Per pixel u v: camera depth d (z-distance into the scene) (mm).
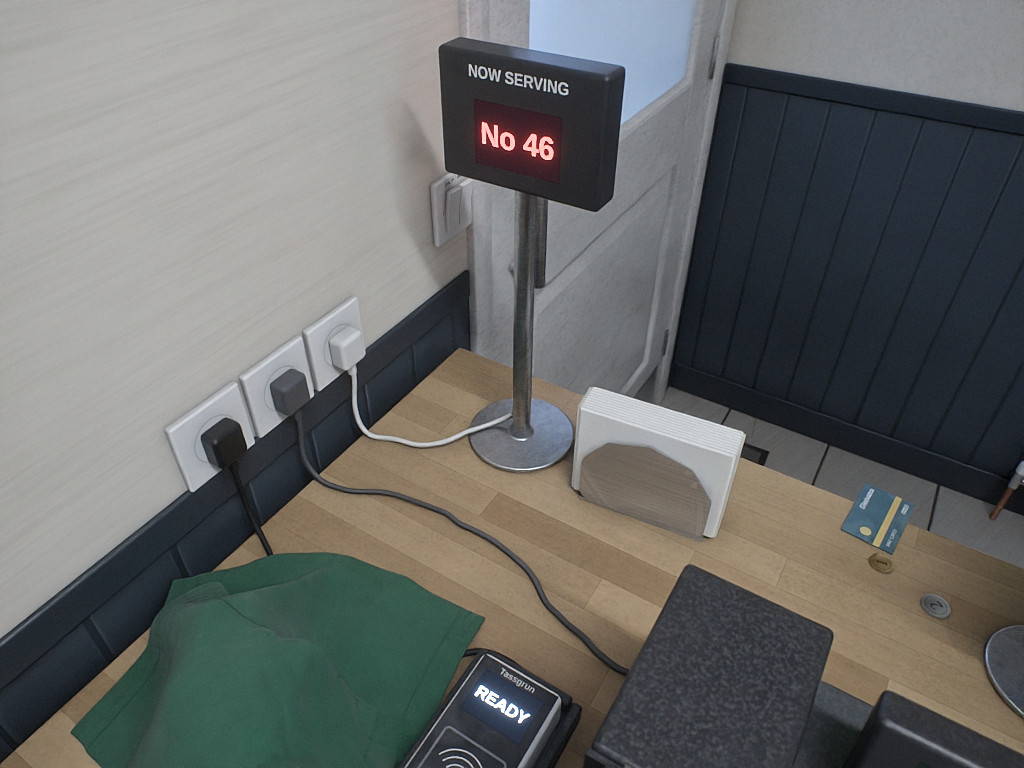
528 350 823
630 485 789
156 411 668
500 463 872
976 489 2021
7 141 488
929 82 1576
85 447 618
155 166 585
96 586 668
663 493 774
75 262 556
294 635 661
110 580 680
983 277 1728
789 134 1789
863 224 1809
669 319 2134
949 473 2039
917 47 1554
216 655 589
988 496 2013
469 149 699
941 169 1654
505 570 765
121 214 574
